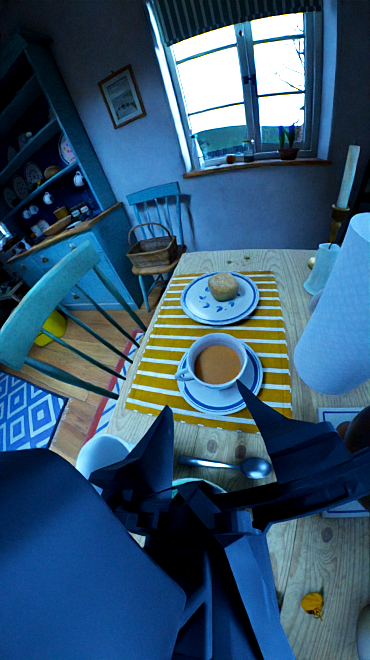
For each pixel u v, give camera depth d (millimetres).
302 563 108
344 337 147
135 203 1151
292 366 272
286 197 921
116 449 211
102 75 502
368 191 682
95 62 440
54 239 1101
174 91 648
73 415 1124
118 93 586
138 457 102
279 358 285
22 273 1604
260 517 53
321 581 88
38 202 1282
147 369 339
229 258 509
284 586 97
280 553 124
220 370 257
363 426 129
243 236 1251
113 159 944
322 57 319
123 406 304
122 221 1281
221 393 268
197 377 254
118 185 1108
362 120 424
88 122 734
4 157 897
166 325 398
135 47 385
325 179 744
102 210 1111
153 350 364
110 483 82
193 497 60
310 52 324
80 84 535
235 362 258
